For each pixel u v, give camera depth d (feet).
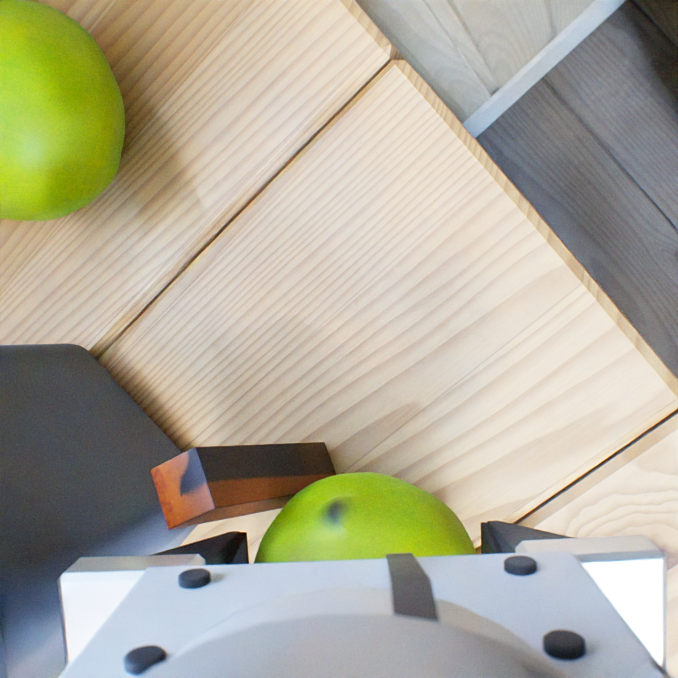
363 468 0.778
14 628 0.509
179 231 0.832
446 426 0.741
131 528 0.669
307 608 0.272
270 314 0.800
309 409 0.794
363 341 0.765
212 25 0.793
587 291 0.680
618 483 0.686
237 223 0.804
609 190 2.911
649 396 0.669
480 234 0.711
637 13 2.809
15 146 0.677
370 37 0.731
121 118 0.766
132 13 0.828
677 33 2.765
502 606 0.373
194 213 0.823
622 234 2.909
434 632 0.226
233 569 0.445
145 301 0.865
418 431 0.752
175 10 0.808
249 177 0.794
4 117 0.661
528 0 2.244
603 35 2.861
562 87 2.936
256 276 0.802
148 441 0.809
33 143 0.679
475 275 0.717
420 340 0.743
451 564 0.435
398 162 0.733
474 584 0.404
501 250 0.705
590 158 2.925
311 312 0.783
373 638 0.217
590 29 2.837
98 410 0.791
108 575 0.481
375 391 0.765
